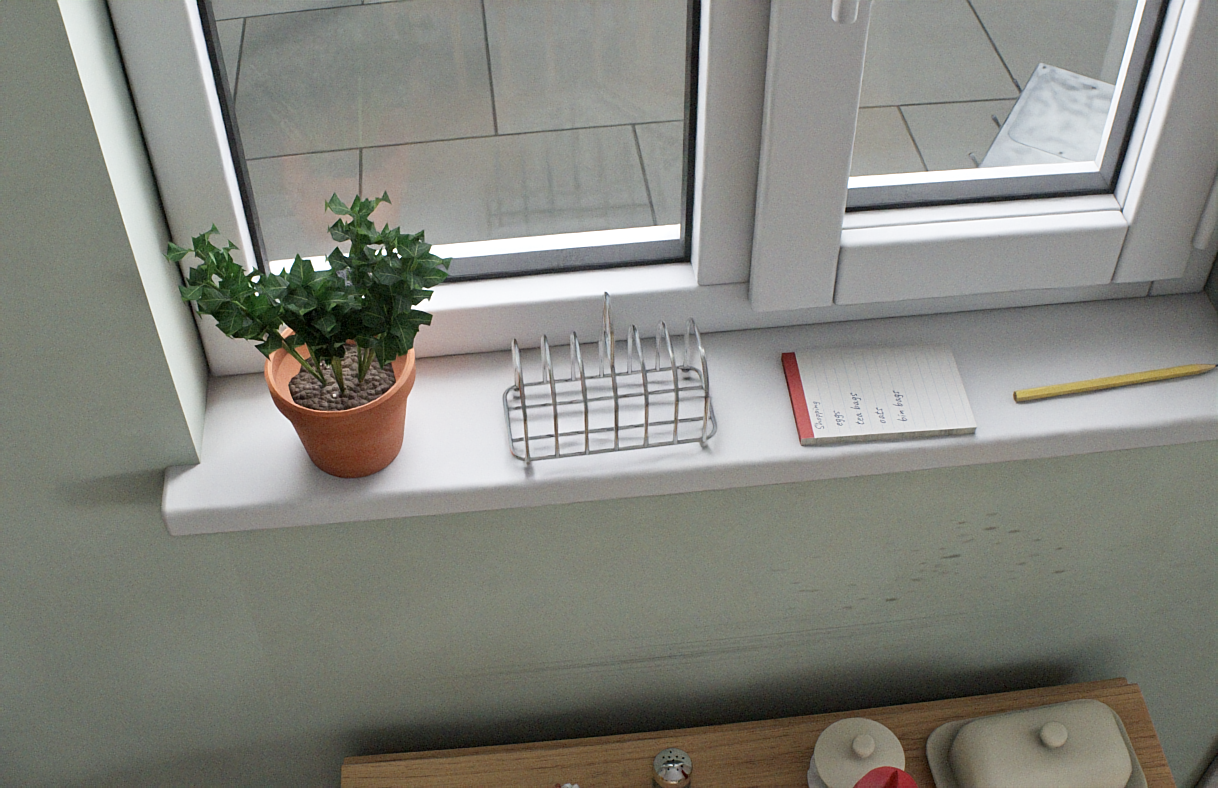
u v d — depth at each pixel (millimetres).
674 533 1129
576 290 1059
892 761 1157
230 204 972
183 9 856
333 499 1009
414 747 1359
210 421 1066
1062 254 1013
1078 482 1113
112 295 913
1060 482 1111
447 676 1267
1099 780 1148
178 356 995
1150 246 1010
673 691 1308
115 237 877
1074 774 1145
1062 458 1089
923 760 1231
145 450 1025
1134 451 1088
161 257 966
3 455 1021
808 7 852
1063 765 1149
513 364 1038
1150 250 1013
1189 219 992
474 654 1242
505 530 1115
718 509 1110
